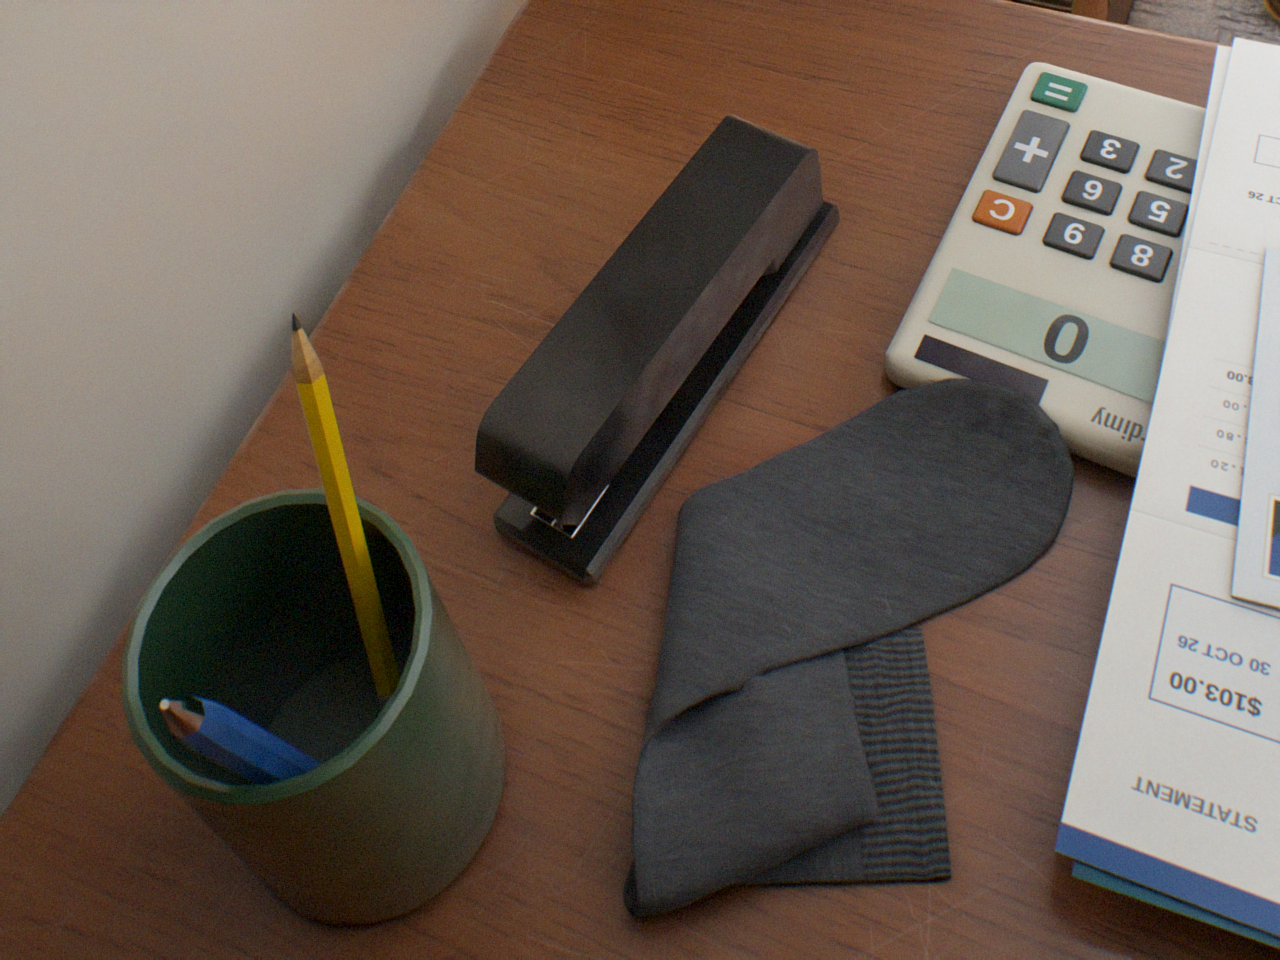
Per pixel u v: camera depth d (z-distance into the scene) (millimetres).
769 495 485
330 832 374
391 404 533
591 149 598
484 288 560
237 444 580
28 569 488
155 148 503
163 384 532
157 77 497
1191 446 456
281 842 374
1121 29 602
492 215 583
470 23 679
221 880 435
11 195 448
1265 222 504
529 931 416
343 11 586
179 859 441
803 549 473
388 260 575
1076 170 538
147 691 383
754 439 505
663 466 495
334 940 421
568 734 449
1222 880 379
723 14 637
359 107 610
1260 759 397
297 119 573
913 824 418
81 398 494
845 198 565
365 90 612
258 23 539
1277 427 454
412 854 400
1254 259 495
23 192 453
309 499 405
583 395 460
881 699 442
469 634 474
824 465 492
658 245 497
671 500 494
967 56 603
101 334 497
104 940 429
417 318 556
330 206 605
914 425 492
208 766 414
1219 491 445
